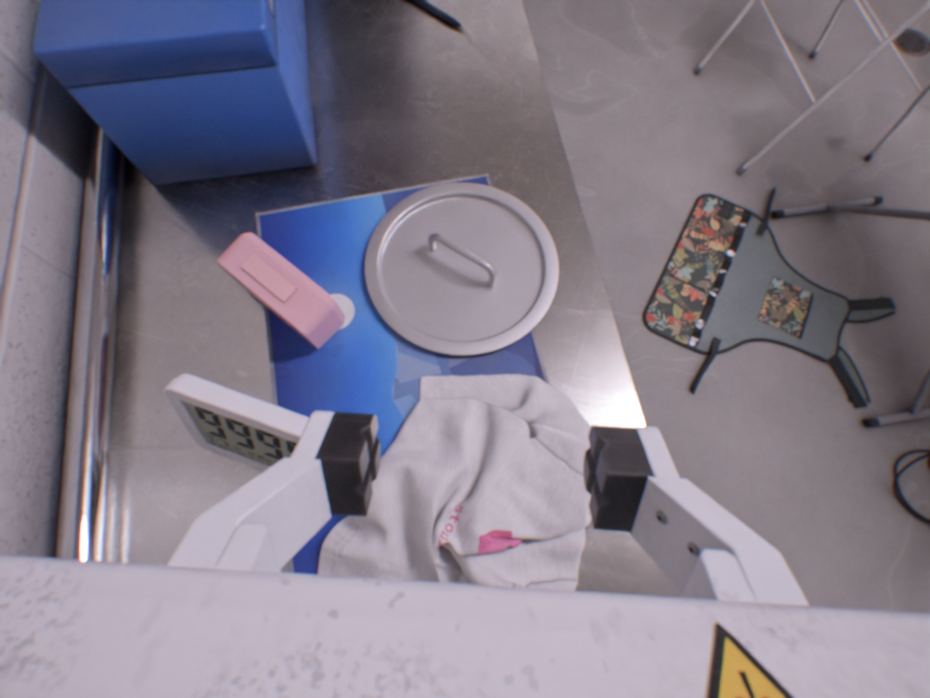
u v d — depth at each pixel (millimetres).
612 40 1955
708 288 1577
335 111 667
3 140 493
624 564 481
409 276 578
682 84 1882
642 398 1461
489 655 61
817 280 1604
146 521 488
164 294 571
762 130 1812
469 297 570
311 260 586
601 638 63
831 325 1546
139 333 555
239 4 466
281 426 406
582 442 492
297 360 544
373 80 687
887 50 1959
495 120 666
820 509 1362
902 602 1286
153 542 482
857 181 1741
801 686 59
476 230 601
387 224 593
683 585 96
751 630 64
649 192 1711
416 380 538
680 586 97
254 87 513
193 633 63
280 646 62
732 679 59
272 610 66
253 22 458
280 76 507
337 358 545
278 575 71
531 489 487
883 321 1558
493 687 58
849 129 1820
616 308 1560
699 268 1603
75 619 64
